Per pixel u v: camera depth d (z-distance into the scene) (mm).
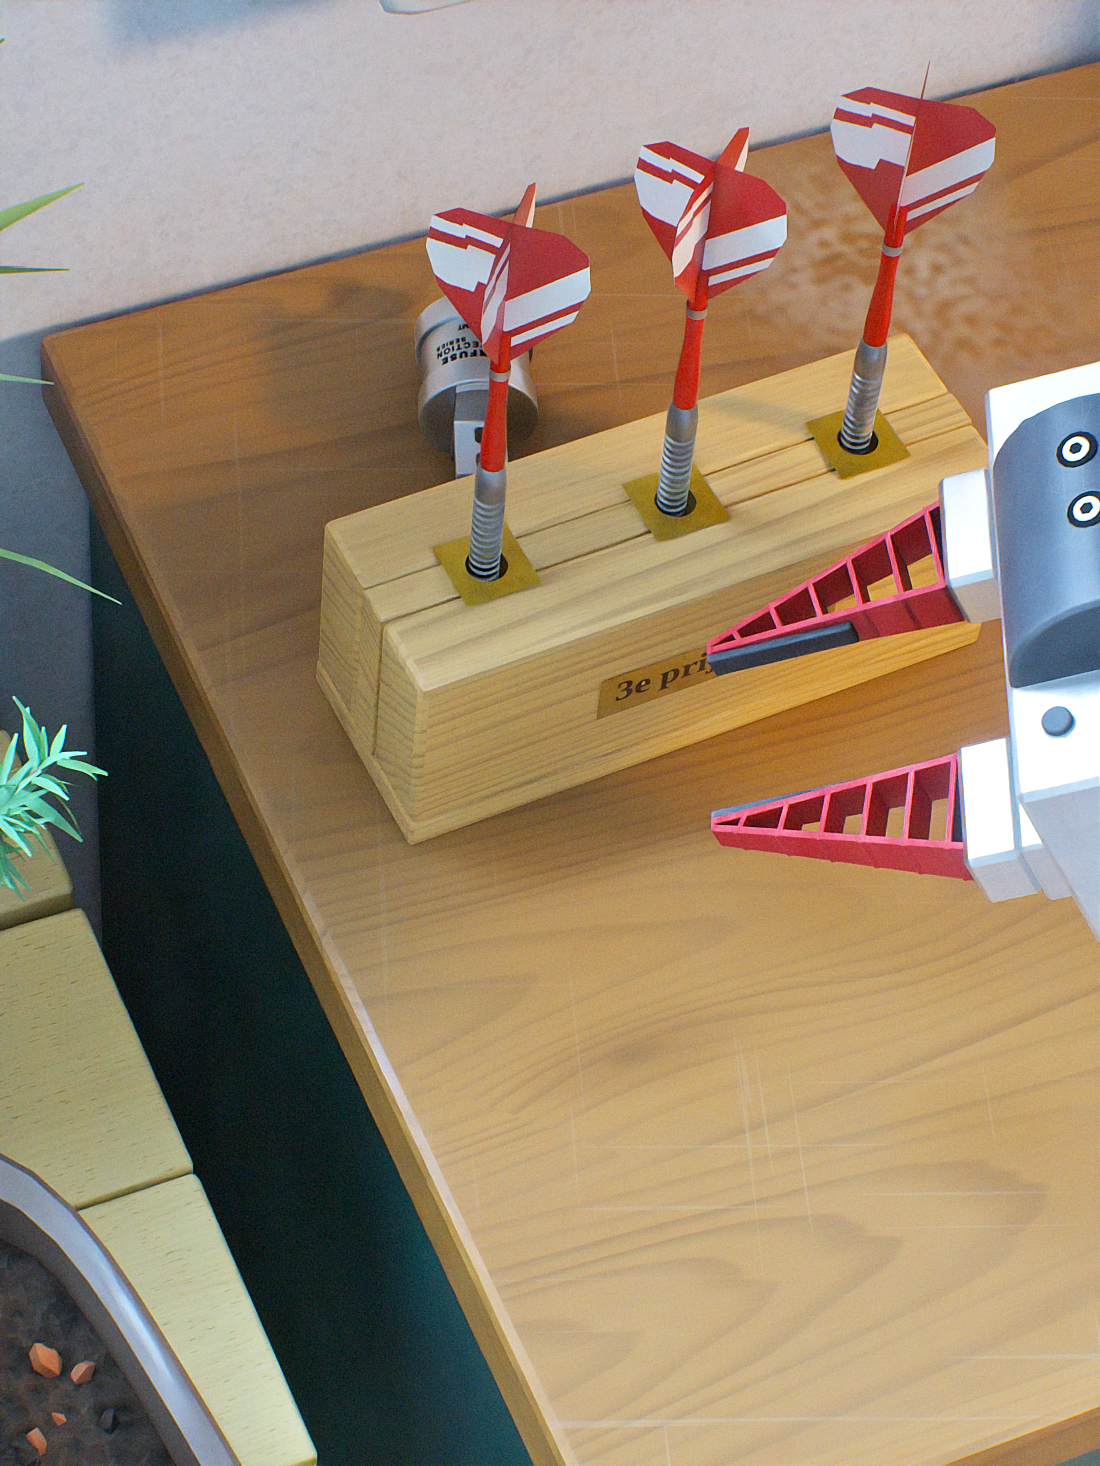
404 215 1005
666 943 873
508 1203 831
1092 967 878
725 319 987
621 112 1009
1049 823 747
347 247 1006
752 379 976
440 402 936
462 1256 825
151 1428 809
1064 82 1048
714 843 891
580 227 1003
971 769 774
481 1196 831
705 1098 850
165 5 913
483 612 852
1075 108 1043
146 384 960
